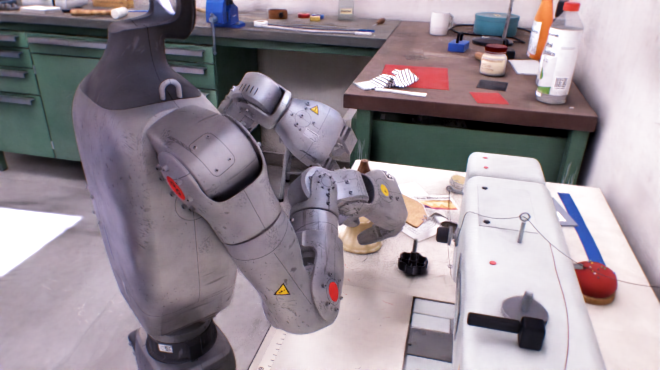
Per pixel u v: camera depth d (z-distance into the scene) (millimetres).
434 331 715
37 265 2137
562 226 986
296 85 2854
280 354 669
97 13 2400
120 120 474
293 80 2846
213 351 690
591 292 769
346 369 649
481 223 475
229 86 2502
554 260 424
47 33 2574
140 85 496
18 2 2803
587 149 1348
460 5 2473
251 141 460
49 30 2476
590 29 1477
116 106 480
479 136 1370
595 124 1229
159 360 670
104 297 1962
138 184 481
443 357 671
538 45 1754
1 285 2012
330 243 566
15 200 2638
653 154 925
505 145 1364
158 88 500
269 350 675
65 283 2033
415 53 1831
